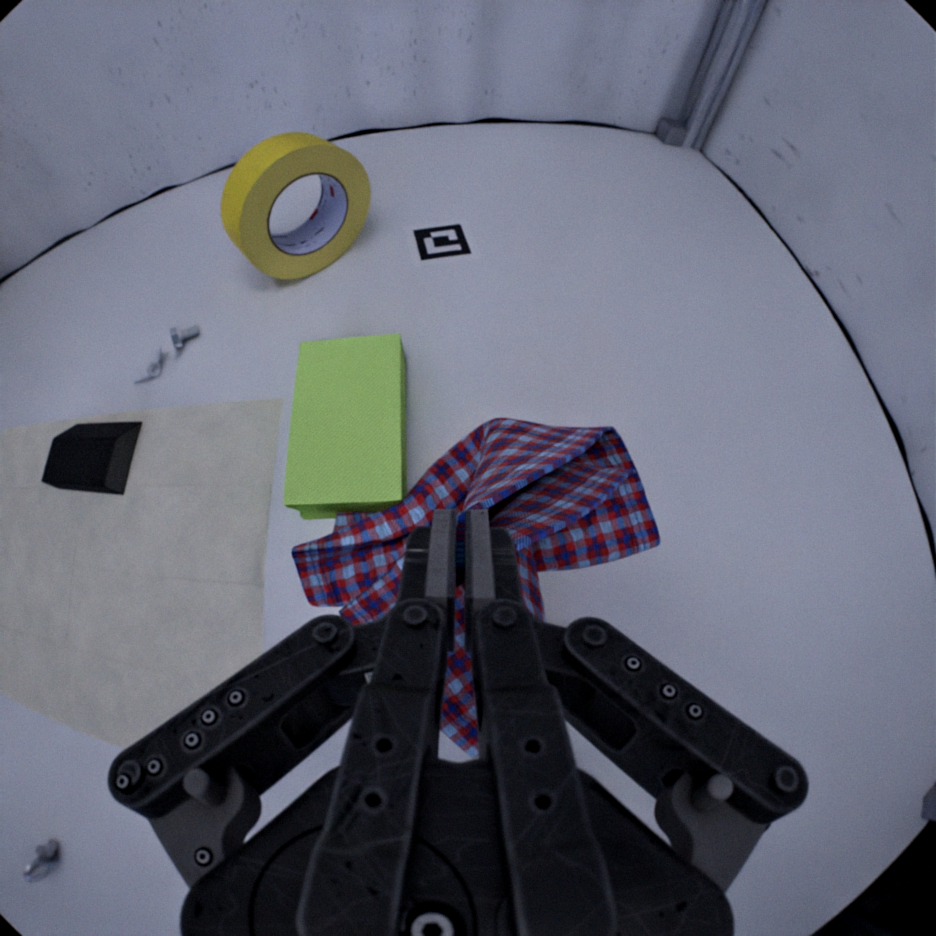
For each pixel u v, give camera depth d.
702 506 0.283
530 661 0.071
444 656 0.084
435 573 0.093
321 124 0.419
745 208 0.436
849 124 0.230
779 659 0.242
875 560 0.269
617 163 0.443
